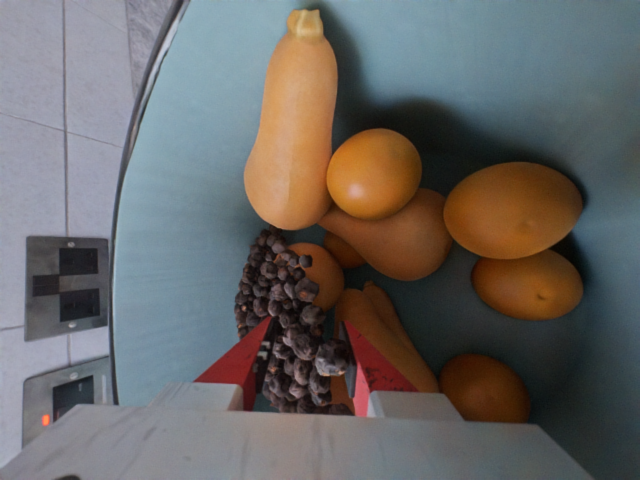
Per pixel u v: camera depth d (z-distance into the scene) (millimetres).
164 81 110
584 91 61
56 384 288
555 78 65
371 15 78
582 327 137
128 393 149
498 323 170
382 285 227
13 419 262
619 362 101
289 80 86
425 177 204
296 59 82
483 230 101
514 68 72
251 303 166
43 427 271
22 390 272
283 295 117
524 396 135
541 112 80
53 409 280
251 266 176
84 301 329
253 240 242
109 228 384
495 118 104
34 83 365
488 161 157
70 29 428
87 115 408
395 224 132
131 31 512
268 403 198
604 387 107
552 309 122
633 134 59
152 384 160
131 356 158
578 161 85
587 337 131
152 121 125
